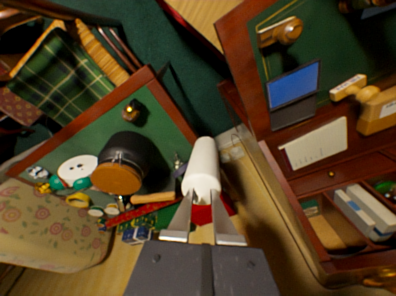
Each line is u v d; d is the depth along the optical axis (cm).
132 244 79.5
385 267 27.5
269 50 27.6
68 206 85.6
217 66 95.6
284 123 37.9
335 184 44.6
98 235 94.1
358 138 42.8
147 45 86.7
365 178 41.7
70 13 43.3
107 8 75.9
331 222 49.3
